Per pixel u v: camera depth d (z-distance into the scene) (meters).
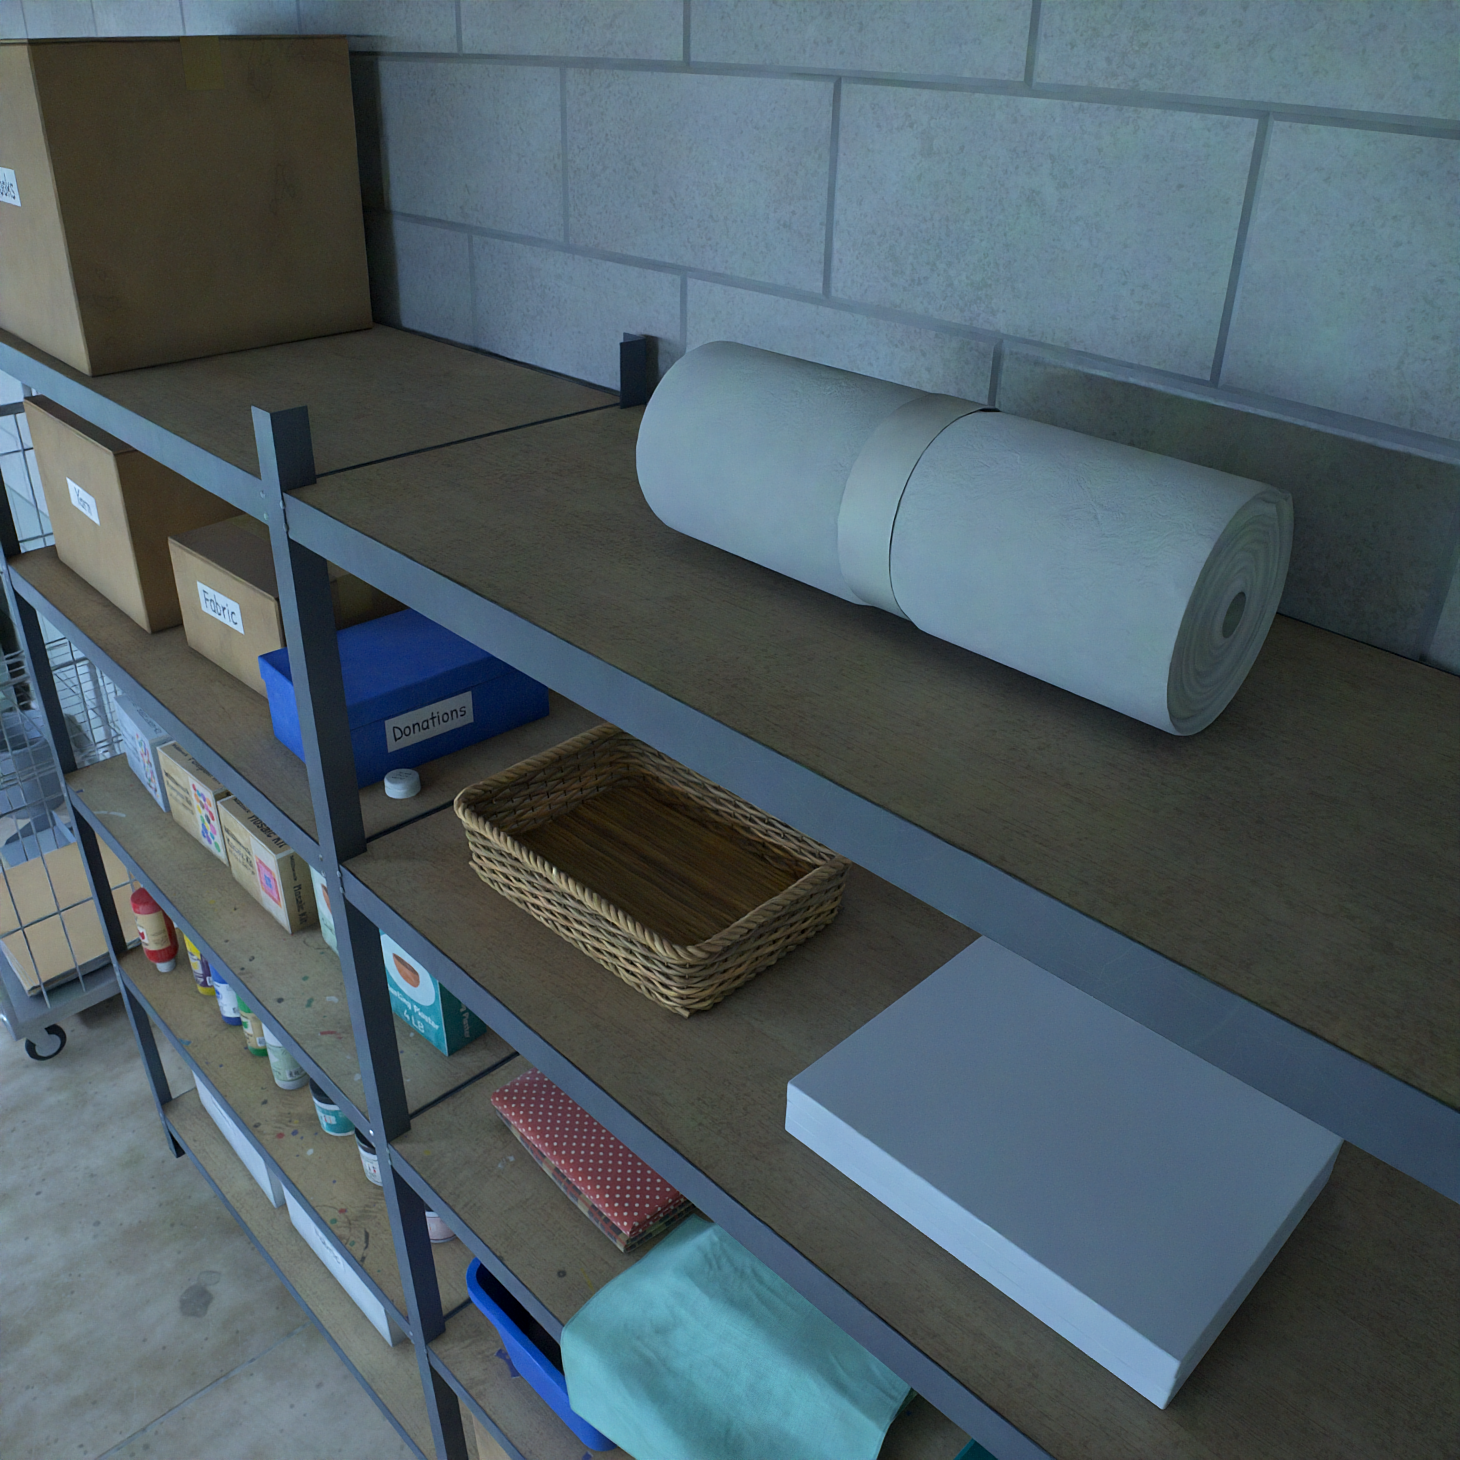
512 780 1.346
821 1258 0.919
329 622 1.216
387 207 1.688
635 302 1.389
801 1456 1.207
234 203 1.518
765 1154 1.007
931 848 0.678
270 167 1.532
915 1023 1.068
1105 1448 0.789
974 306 1.077
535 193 1.449
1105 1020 1.074
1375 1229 0.943
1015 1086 1.005
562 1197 1.490
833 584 0.888
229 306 1.565
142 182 1.432
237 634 1.638
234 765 1.502
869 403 0.852
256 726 1.585
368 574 1.054
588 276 1.431
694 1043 1.117
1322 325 0.871
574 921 1.208
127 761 2.324
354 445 1.251
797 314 1.226
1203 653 0.735
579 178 1.385
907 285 1.120
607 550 1.017
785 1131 1.029
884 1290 0.896
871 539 0.829
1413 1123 0.518
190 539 1.687
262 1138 2.097
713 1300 1.308
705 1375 1.277
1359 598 0.918
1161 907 0.623
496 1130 1.579
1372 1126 0.533
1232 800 0.712
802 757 0.743
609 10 1.265
